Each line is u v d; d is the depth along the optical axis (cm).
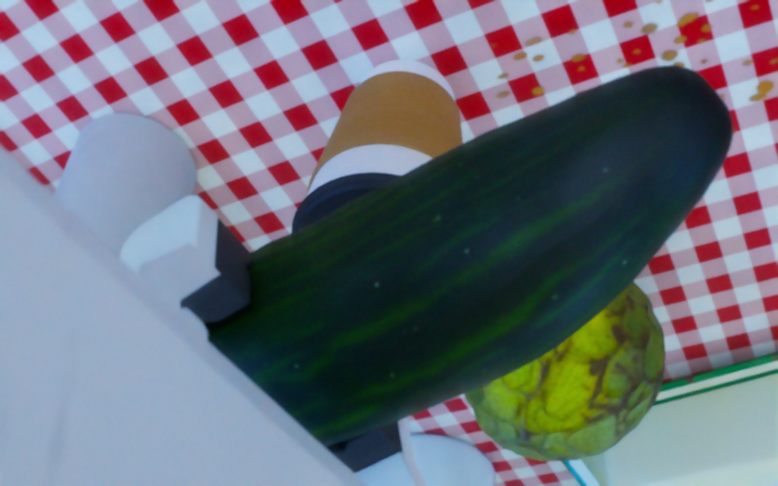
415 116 33.0
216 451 9.4
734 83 36.4
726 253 43.5
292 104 39.3
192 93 39.3
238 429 10.1
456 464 55.7
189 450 9.0
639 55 35.9
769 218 41.6
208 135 41.0
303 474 10.9
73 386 7.8
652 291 46.0
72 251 8.7
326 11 35.8
